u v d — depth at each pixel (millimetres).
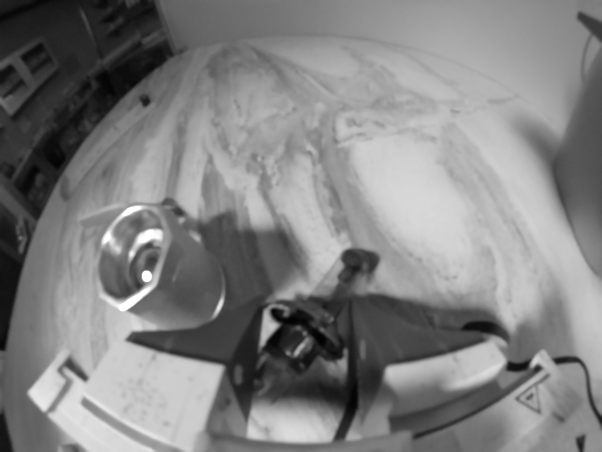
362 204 159
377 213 154
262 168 184
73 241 183
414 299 125
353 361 114
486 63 232
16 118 789
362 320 84
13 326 128
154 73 391
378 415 50
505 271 120
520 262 120
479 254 130
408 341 64
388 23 271
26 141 1086
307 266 143
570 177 105
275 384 112
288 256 148
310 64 270
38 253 191
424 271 132
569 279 95
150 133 243
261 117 218
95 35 1315
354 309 100
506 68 208
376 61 265
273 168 183
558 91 144
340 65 262
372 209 156
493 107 208
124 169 219
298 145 192
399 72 246
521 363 82
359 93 223
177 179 193
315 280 139
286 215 161
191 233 164
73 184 234
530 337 90
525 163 161
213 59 341
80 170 247
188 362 52
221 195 177
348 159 179
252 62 299
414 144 181
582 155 76
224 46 379
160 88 320
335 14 290
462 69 263
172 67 376
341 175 172
